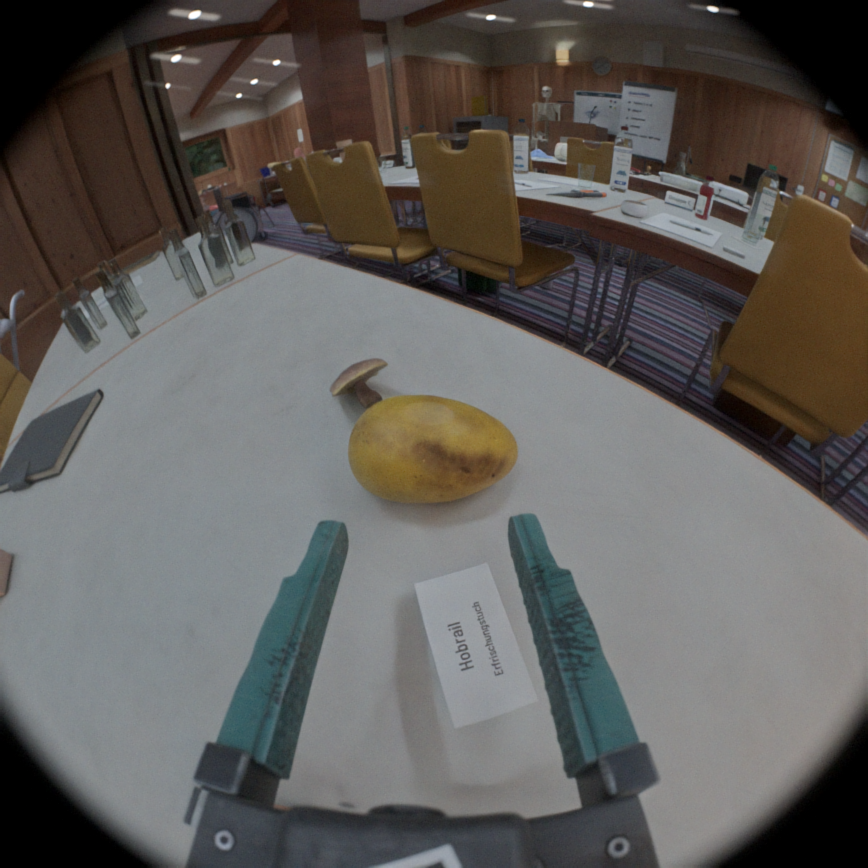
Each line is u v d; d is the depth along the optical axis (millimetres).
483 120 3478
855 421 405
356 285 476
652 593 167
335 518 222
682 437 242
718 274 600
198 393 336
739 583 157
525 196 910
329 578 113
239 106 4615
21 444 298
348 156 960
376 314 405
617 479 223
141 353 439
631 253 966
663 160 2760
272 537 214
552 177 1259
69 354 540
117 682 134
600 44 2358
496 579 187
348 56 1742
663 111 2372
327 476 246
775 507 185
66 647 142
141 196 1489
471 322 374
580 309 1812
